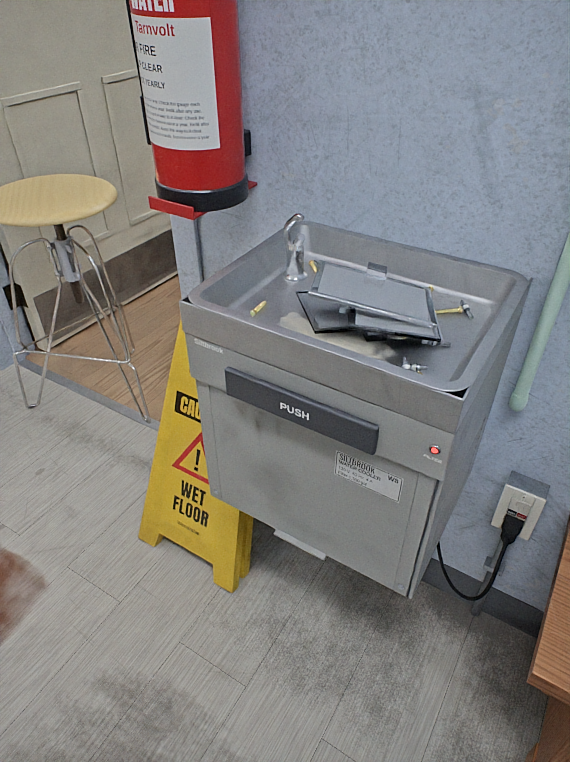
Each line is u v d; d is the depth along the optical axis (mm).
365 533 839
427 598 1319
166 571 1373
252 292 860
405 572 839
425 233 864
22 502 1539
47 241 1533
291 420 740
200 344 790
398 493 749
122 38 1884
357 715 1125
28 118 1710
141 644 1234
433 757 1070
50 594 1327
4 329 1945
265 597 1320
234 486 967
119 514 1507
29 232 1844
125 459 1662
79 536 1452
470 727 1109
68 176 1569
